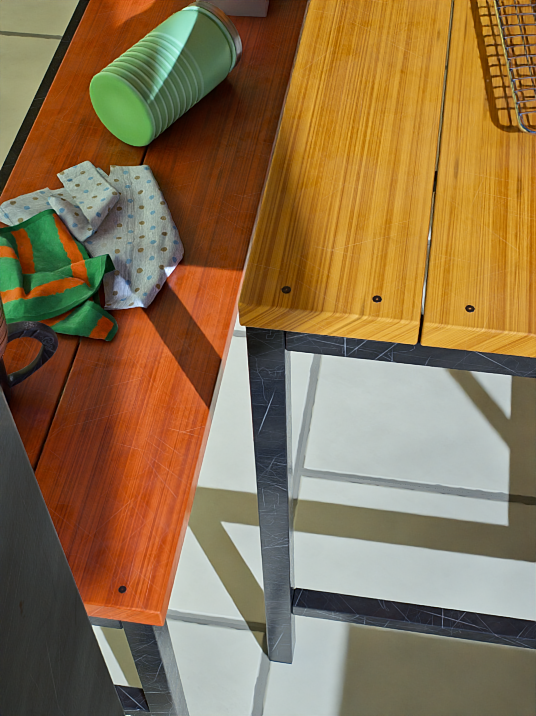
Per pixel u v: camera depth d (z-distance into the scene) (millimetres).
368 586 1450
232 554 1485
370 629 1411
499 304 812
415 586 1448
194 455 1054
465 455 1577
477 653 1387
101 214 1240
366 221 871
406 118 950
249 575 1464
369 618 1241
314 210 880
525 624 1228
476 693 1354
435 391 1651
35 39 2248
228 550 1489
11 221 1251
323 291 824
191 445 1061
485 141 928
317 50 1016
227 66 1363
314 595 1257
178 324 1160
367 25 1038
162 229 1231
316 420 1623
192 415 1084
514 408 1627
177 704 1165
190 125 1368
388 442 1594
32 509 468
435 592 1442
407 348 835
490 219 869
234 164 1320
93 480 1039
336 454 1583
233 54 1371
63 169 1322
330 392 1655
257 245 857
